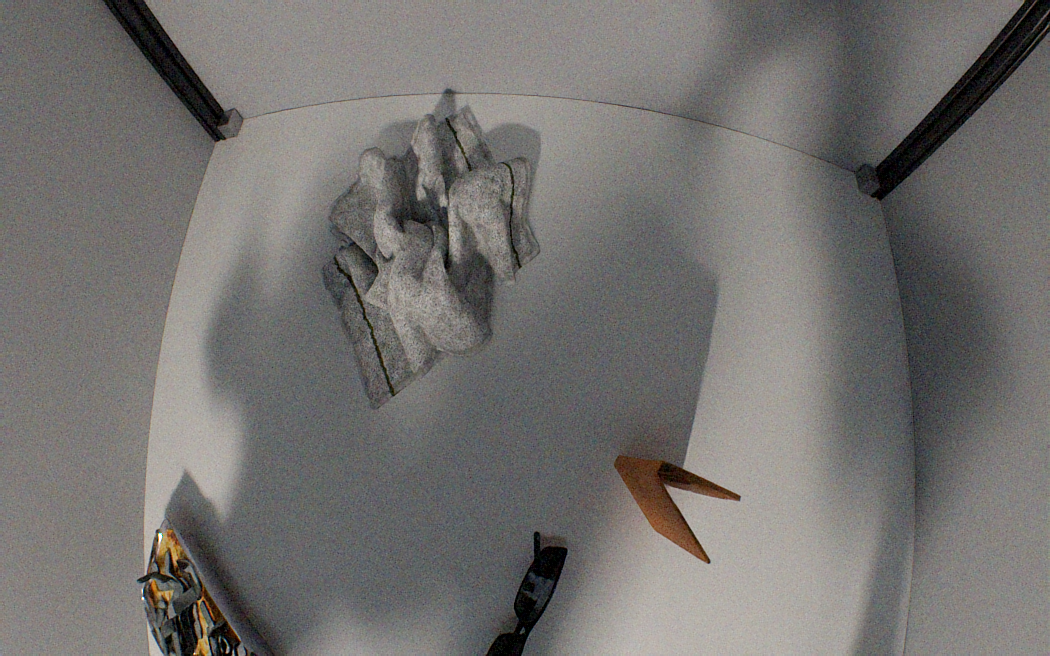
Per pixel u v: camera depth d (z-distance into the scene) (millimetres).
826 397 335
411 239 297
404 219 351
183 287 354
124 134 235
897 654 248
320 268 361
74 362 184
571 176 389
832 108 335
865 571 283
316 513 301
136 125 252
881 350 348
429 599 288
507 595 291
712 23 296
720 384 339
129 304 274
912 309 342
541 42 349
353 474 312
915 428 319
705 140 408
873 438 322
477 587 292
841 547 293
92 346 213
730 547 300
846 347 349
